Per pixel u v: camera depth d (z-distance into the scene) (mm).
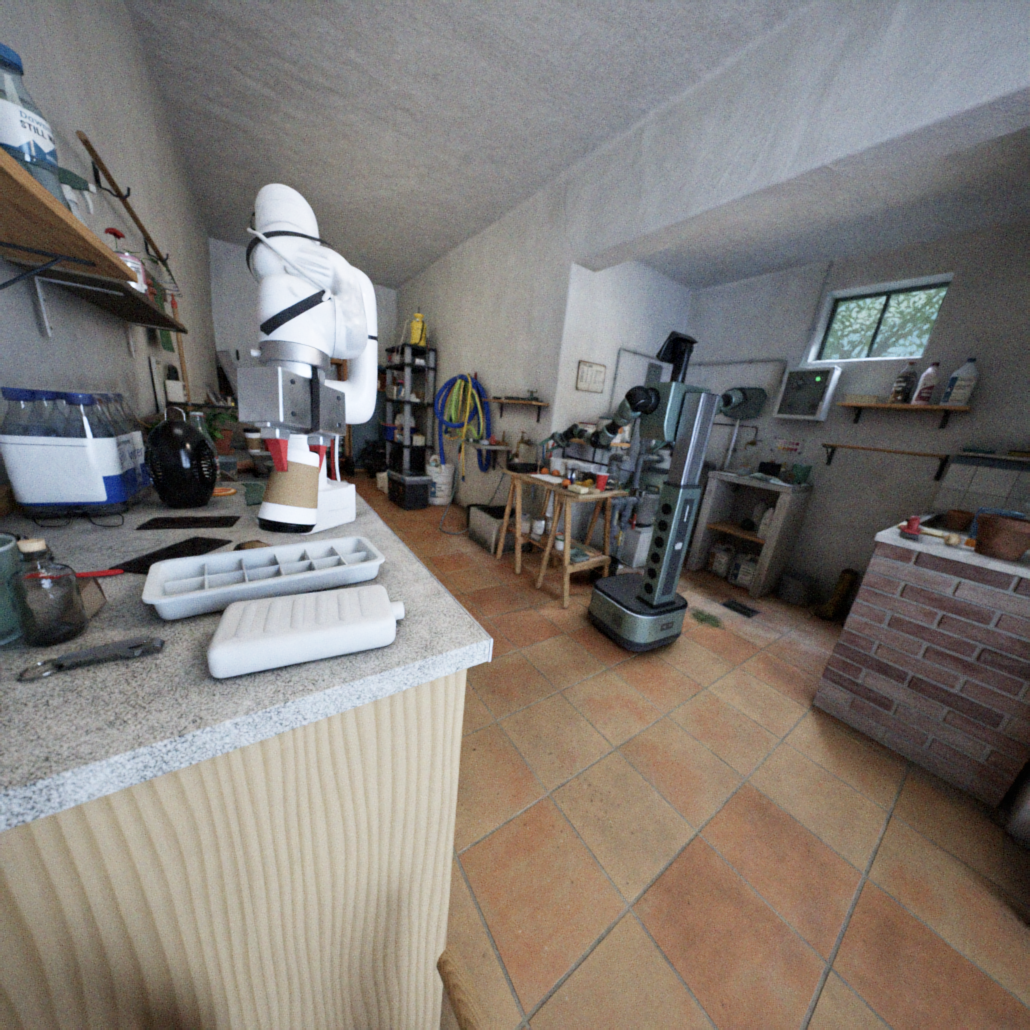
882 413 2403
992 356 2027
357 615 382
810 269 2651
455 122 2200
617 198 2221
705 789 1217
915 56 1216
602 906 893
